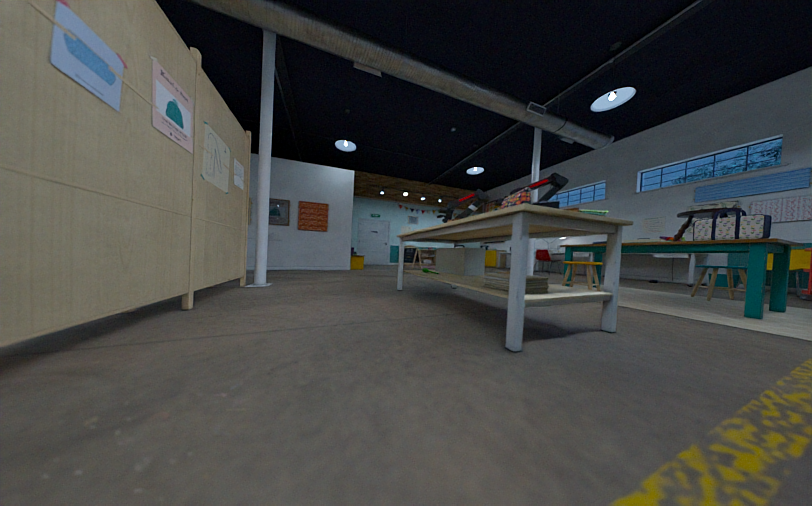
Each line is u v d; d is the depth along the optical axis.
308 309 1.334
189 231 1.222
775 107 2.943
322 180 4.202
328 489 0.324
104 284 0.766
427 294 1.957
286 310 1.297
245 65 2.955
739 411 0.521
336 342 0.856
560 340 0.943
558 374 0.665
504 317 1.279
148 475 0.337
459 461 0.374
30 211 0.568
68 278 0.658
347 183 4.382
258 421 0.450
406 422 0.458
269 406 0.494
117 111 0.785
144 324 0.995
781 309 1.615
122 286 0.834
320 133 4.595
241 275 2.001
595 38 2.462
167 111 1.018
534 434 0.436
